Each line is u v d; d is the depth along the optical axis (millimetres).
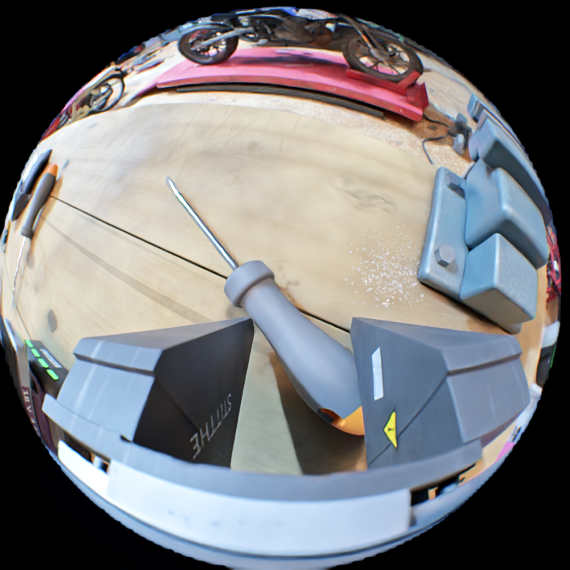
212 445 64
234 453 133
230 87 1486
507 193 84
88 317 161
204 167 181
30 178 202
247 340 119
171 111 208
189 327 81
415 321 143
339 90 1237
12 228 226
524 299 86
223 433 75
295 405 138
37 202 183
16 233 214
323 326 147
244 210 168
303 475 127
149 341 50
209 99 1525
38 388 100
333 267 154
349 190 166
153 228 172
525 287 88
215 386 72
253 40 1689
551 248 742
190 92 1592
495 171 93
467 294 119
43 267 180
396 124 1338
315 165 173
